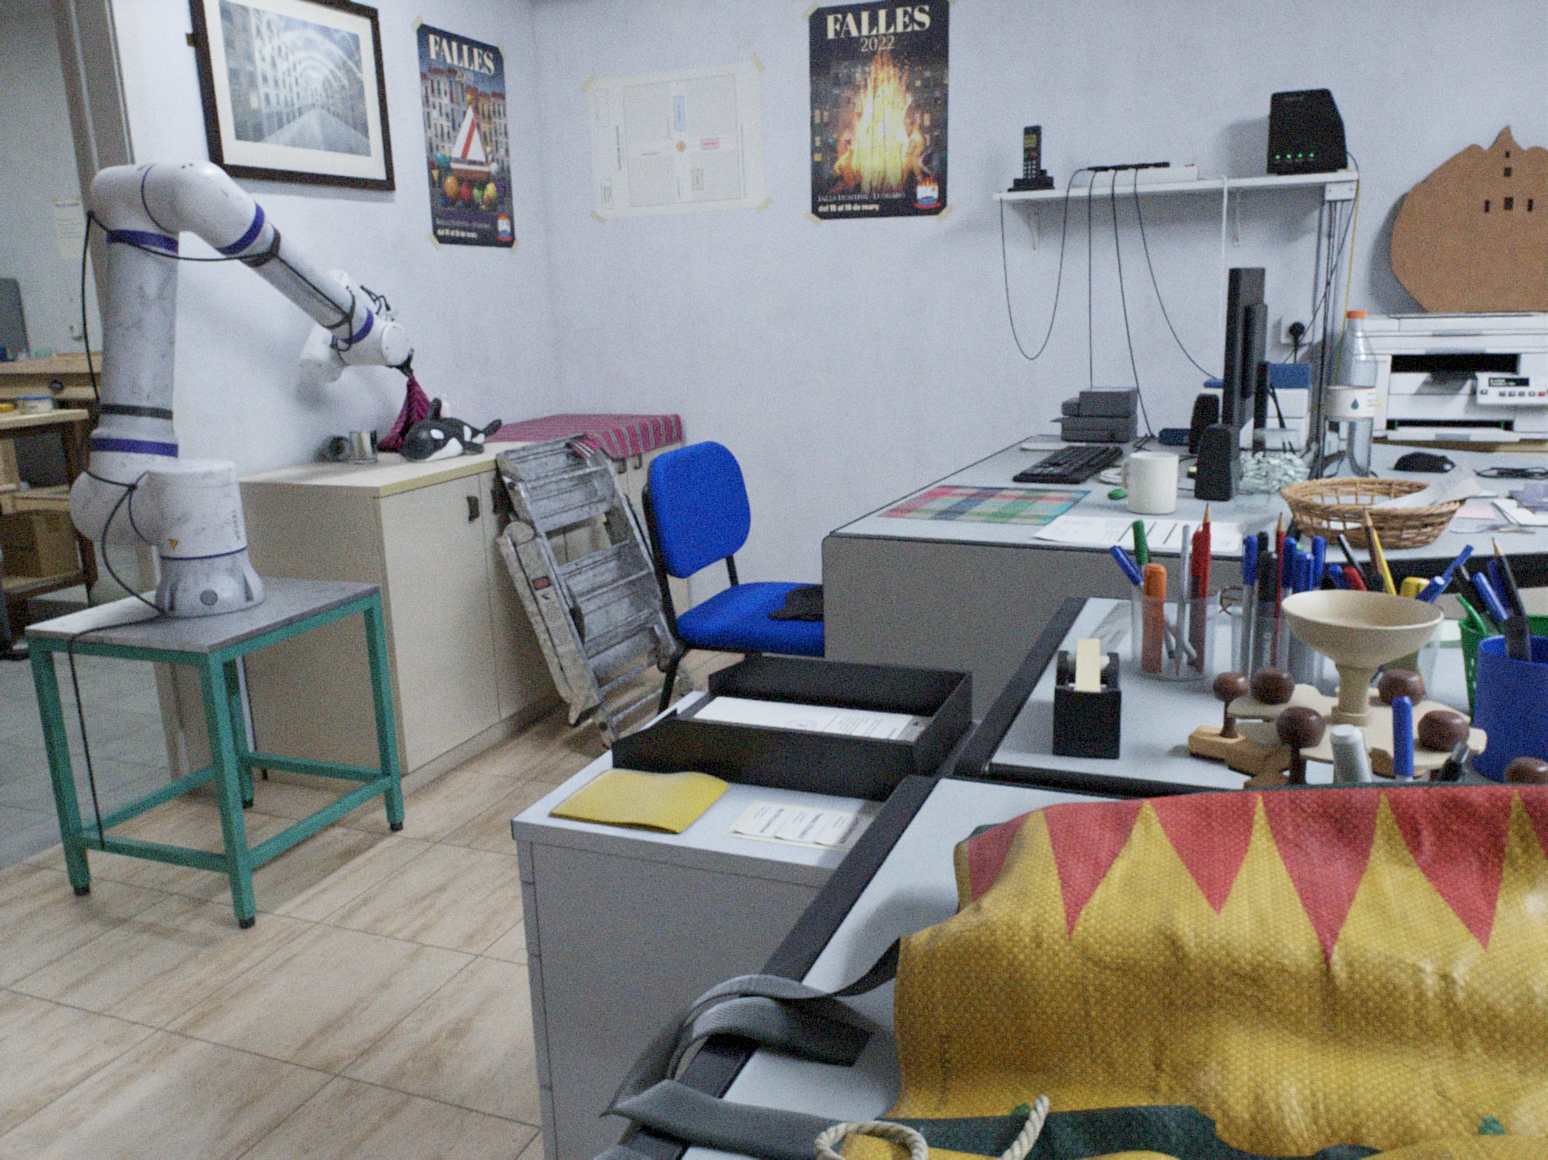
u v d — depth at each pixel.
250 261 2.532
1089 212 3.236
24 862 2.608
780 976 0.719
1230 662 1.271
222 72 2.788
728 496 2.884
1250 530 1.917
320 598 2.482
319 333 2.925
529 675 3.276
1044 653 1.323
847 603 2.002
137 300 2.412
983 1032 0.591
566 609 3.026
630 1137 0.648
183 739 2.909
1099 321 3.479
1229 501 2.166
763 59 3.671
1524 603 2.872
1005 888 0.629
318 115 3.069
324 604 2.439
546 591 3.028
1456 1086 0.505
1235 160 3.261
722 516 2.854
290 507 2.787
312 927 2.296
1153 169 3.217
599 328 4.075
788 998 0.673
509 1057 1.884
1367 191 3.163
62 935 2.297
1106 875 0.630
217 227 2.416
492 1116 1.749
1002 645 1.903
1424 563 1.706
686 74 3.769
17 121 6.408
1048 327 3.535
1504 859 0.606
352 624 2.795
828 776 1.266
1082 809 0.694
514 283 3.906
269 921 2.324
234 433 2.891
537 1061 1.301
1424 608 0.808
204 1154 1.691
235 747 2.811
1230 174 3.272
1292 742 0.778
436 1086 1.820
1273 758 0.854
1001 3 3.390
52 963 2.200
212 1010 2.036
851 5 3.540
